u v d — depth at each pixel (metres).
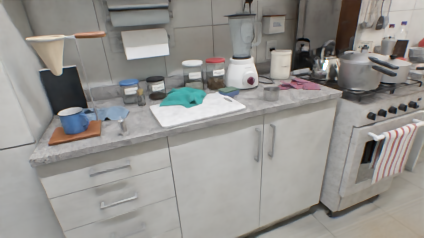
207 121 0.935
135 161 0.903
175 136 0.928
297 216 1.562
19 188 0.855
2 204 0.854
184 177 1.020
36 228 0.936
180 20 1.276
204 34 1.355
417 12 1.960
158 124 0.929
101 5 1.117
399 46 1.594
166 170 0.971
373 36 1.871
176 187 1.024
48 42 0.722
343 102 1.234
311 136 1.234
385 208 1.583
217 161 1.056
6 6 0.833
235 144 1.059
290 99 1.104
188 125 0.909
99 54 1.190
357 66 1.175
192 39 1.339
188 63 1.208
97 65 1.205
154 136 0.872
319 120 1.211
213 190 1.114
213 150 1.025
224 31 1.392
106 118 1.016
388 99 1.198
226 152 1.057
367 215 1.538
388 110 1.227
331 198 1.456
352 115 1.200
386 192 1.715
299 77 1.532
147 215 1.021
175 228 1.115
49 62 0.760
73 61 1.159
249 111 0.999
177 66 1.364
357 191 1.403
